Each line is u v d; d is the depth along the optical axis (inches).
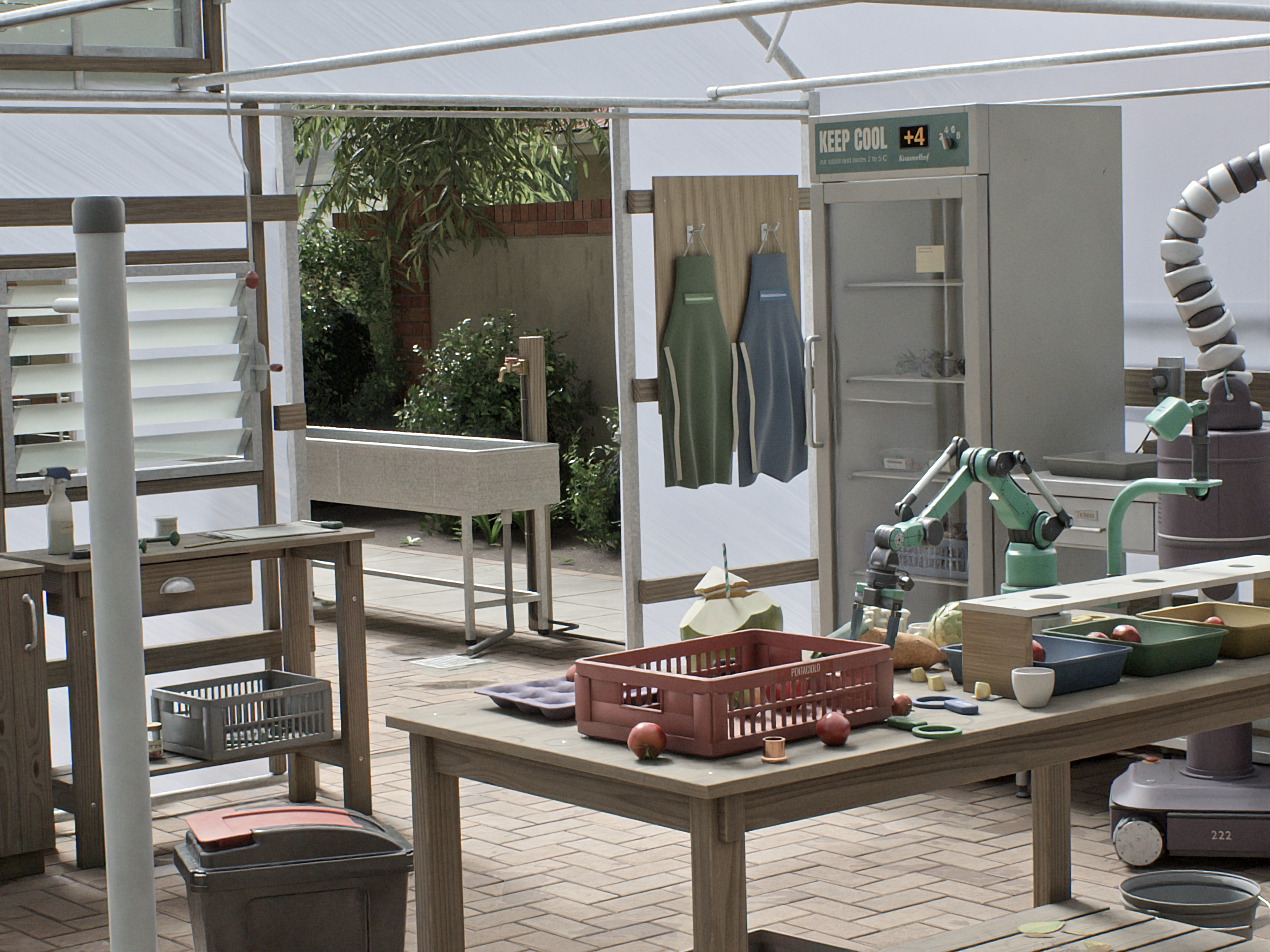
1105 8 201.65
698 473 329.87
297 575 290.88
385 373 632.48
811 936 230.58
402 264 625.13
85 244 52.93
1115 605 184.94
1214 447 247.97
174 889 254.58
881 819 276.00
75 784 263.57
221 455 292.04
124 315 53.36
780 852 262.48
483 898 247.71
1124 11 203.23
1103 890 243.66
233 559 272.09
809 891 246.57
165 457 287.31
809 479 348.24
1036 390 291.88
